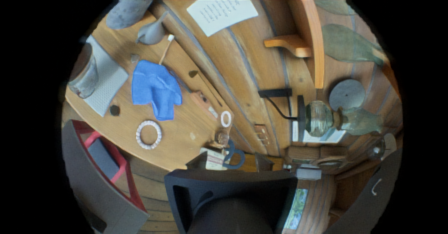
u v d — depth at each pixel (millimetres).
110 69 102
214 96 441
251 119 621
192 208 76
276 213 74
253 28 196
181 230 62
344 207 625
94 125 91
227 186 63
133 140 194
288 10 110
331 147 552
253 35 216
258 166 142
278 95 389
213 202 59
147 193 788
